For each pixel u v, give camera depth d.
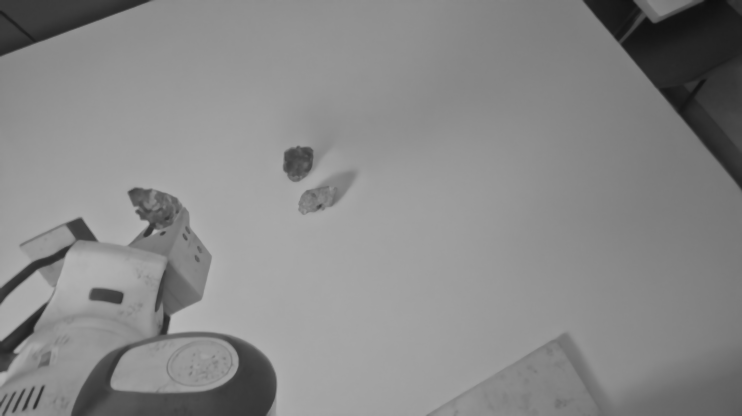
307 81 0.791
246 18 0.836
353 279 0.673
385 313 0.657
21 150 0.737
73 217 0.699
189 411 0.213
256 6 0.846
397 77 0.797
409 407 0.614
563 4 0.859
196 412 0.213
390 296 0.665
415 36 0.828
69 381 0.229
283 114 0.768
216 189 0.719
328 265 0.680
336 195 0.718
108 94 0.776
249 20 0.835
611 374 0.633
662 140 0.762
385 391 0.621
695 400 0.623
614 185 0.732
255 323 0.649
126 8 1.003
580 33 0.836
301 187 0.722
